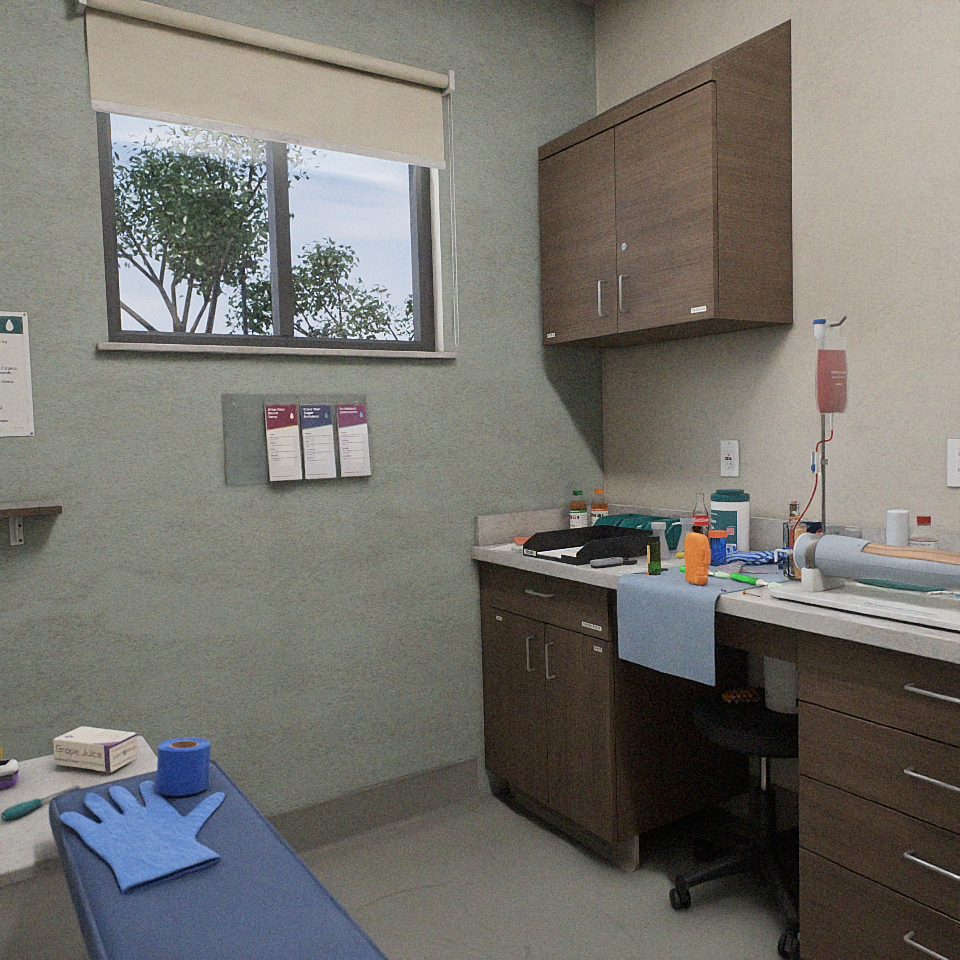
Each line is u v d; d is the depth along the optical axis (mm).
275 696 2400
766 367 2446
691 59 2616
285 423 2369
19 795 1115
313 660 2460
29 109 2009
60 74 2043
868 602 1669
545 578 2464
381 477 2563
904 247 2081
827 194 2250
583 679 2342
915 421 2083
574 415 2976
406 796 2647
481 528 2748
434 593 2681
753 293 2264
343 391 2483
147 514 2190
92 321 2101
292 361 2393
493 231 2758
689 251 2239
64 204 2057
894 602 1663
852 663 1639
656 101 2308
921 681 1524
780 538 2414
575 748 2390
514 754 2655
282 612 2403
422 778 2677
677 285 2282
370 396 2533
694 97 2195
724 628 1932
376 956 664
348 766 2535
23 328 2015
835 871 1698
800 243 2328
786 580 2007
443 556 2695
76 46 2060
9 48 1982
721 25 2512
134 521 2173
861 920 1654
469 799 2778
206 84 2218
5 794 1119
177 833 860
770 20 2368
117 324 2184
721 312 2196
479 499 2765
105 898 754
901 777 1567
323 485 2459
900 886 1581
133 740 1208
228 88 2250
